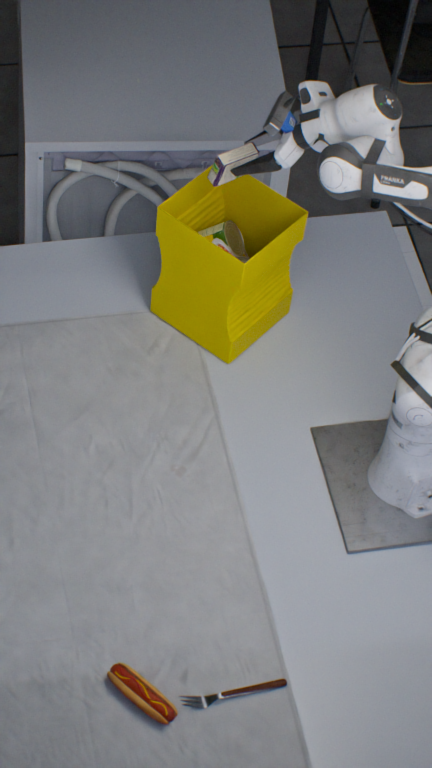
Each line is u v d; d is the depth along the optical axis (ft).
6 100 18.294
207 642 11.043
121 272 12.994
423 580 11.411
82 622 11.093
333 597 11.300
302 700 10.814
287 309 12.739
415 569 11.463
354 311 12.859
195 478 11.842
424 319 11.114
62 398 12.220
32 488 11.728
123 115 13.941
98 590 11.249
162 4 14.835
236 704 10.772
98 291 12.866
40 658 10.914
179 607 11.196
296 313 12.820
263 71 14.354
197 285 12.197
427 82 16.618
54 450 11.935
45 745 10.535
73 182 13.934
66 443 11.977
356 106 10.883
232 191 12.480
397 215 17.500
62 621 11.091
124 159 13.912
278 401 12.297
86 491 11.733
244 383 12.385
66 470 11.834
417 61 16.667
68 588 11.248
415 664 11.010
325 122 11.062
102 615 11.132
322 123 11.072
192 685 10.843
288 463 11.961
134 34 14.571
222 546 11.506
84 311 12.738
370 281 13.053
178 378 12.381
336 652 11.042
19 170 16.093
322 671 10.951
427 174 10.507
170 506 11.688
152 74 14.265
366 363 12.552
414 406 10.750
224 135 13.850
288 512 11.705
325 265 13.134
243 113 14.022
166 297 12.515
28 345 12.507
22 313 12.698
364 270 13.121
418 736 10.688
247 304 12.291
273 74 14.336
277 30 19.207
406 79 16.584
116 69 14.283
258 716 10.726
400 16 17.076
